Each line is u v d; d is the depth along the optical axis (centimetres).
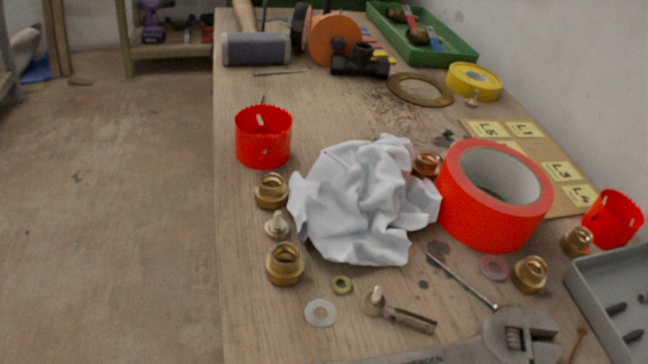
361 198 32.6
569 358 26.5
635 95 39.5
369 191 33.9
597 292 31.7
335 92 51.1
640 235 40.3
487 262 32.8
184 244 124.7
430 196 34.5
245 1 66.5
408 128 47.1
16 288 101.1
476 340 26.3
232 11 69.7
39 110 167.2
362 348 26.1
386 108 49.9
